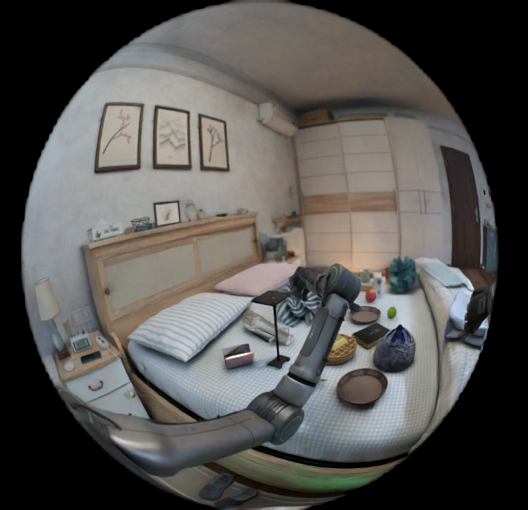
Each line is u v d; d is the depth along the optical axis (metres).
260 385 0.726
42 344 0.575
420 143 2.310
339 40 1.274
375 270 3.164
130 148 1.250
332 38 1.268
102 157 1.065
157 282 1.325
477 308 0.264
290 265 1.874
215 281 1.768
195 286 1.592
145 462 0.141
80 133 0.845
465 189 2.311
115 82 0.940
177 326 0.960
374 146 2.778
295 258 2.510
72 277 0.946
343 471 0.379
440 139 2.401
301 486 0.483
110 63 0.728
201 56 1.605
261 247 2.433
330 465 0.450
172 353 0.842
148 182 1.435
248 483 0.616
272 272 1.688
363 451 0.387
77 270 0.983
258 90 2.615
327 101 3.114
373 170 2.884
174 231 1.430
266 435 0.332
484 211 1.981
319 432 0.484
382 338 0.706
